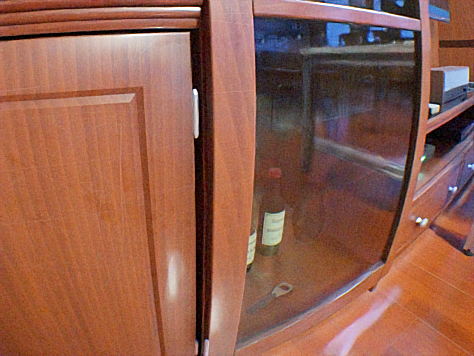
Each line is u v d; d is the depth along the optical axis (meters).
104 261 0.269
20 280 0.242
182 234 0.294
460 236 0.505
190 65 0.283
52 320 0.254
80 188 0.258
